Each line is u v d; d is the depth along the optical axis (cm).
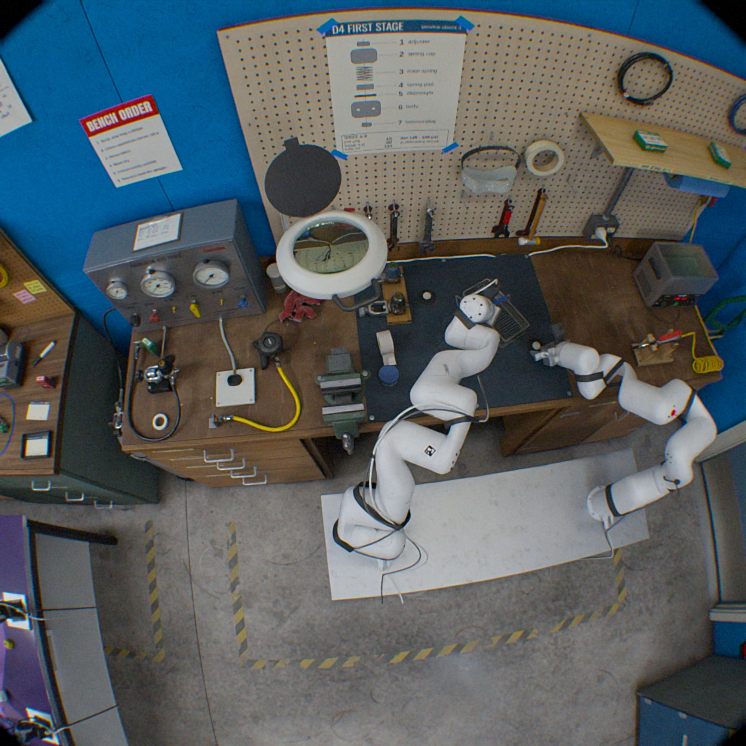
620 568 192.0
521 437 186.5
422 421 131.8
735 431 169.3
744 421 162.1
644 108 89.4
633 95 85.8
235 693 173.1
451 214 133.1
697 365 136.1
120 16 57.1
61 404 137.1
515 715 165.7
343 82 85.2
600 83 83.9
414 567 127.9
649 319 144.0
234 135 97.8
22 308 139.5
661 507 202.6
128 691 169.1
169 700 169.1
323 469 192.9
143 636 182.8
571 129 100.0
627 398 101.1
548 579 192.9
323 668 179.5
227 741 161.4
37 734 86.8
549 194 125.5
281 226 130.1
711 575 183.9
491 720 165.5
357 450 220.5
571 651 177.3
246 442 132.3
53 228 110.8
